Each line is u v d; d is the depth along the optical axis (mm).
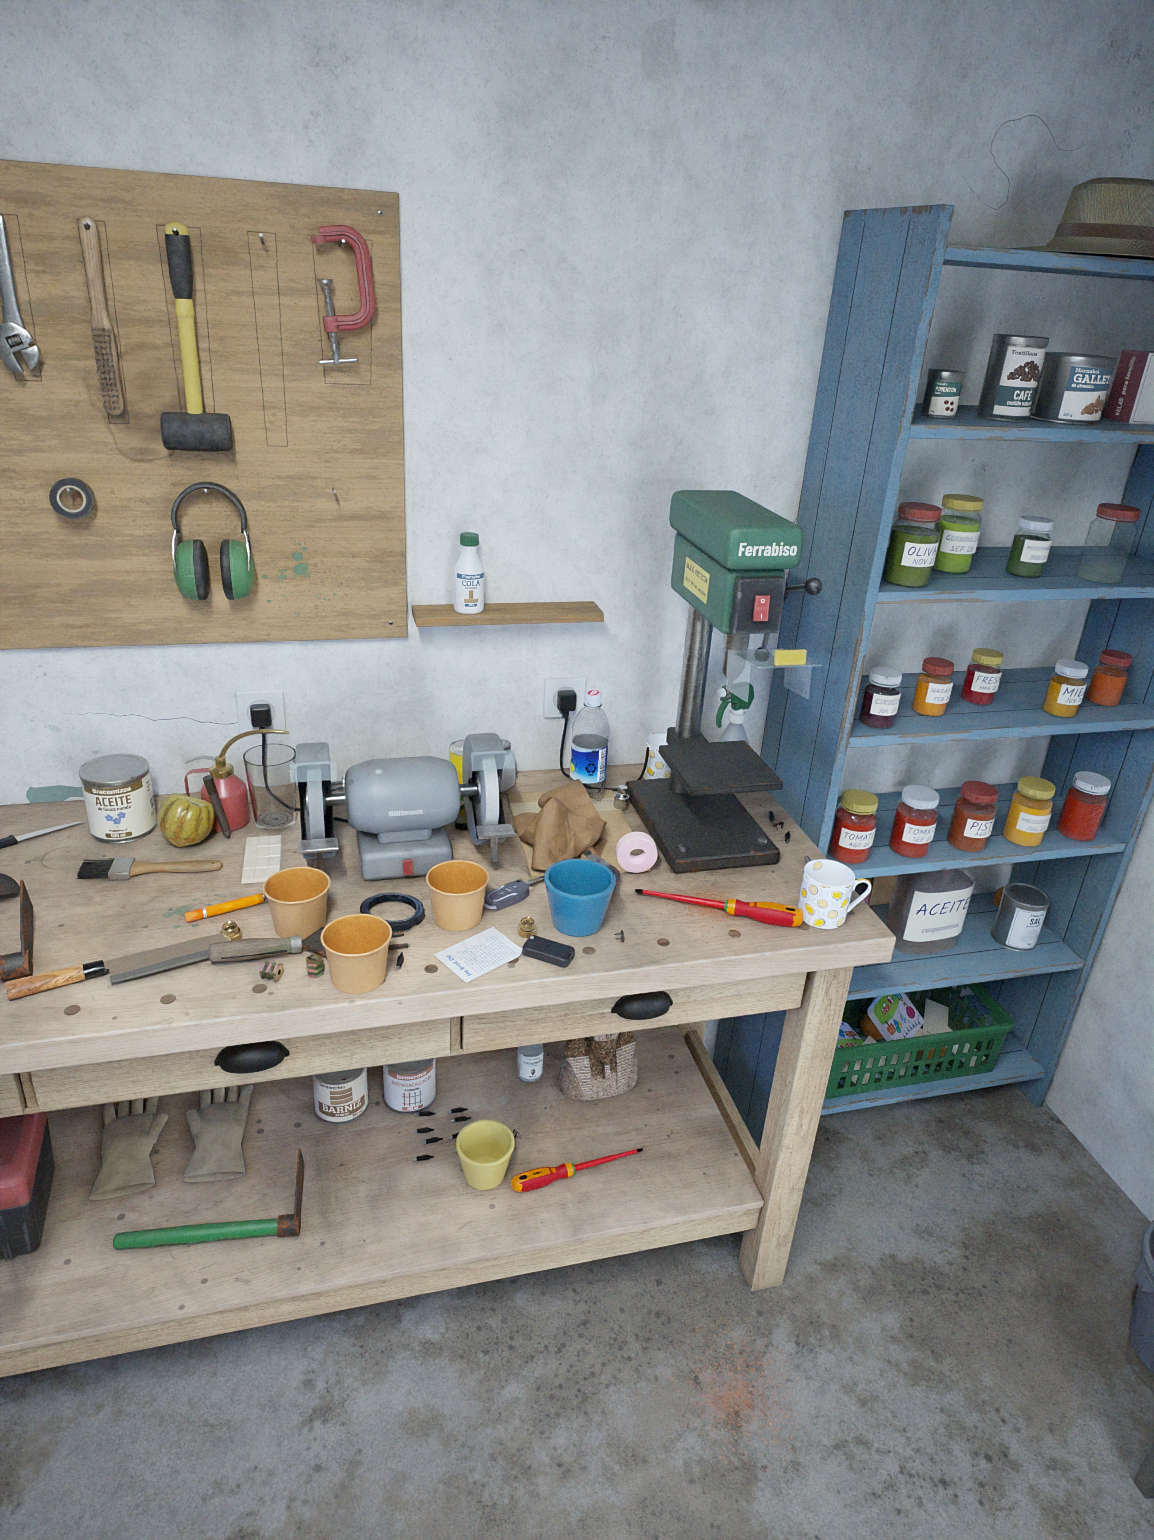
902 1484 1701
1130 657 2034
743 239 1696
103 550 1637
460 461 1738
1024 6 1646
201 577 1615
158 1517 1589
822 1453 1738
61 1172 1871
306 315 1561
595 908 1515
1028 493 2061
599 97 1548
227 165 1464
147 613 1699
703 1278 2027
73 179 1411
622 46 1526
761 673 2089
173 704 1798
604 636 1959
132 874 1612
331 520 1709
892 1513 1659
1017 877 2518
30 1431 1691
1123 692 2150
